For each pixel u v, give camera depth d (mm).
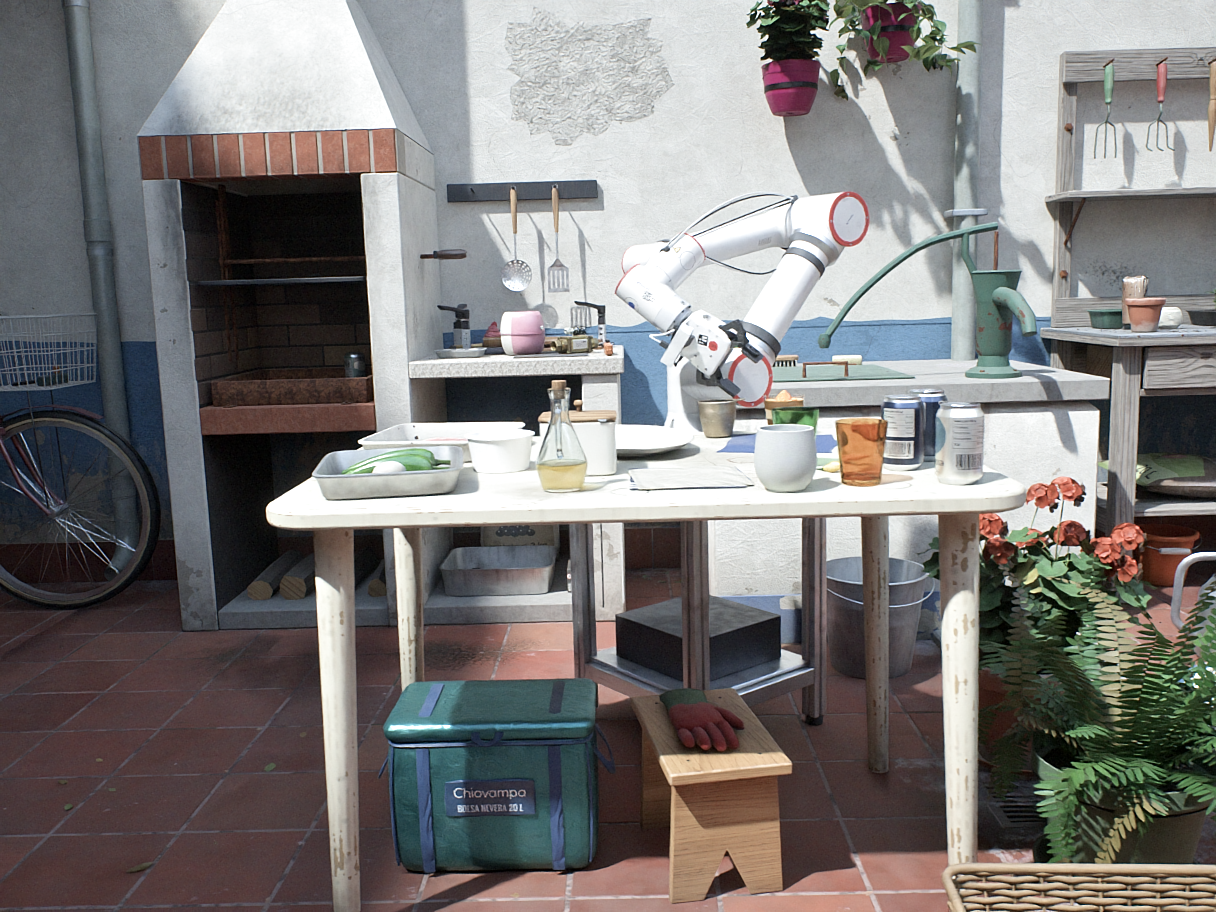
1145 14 3569
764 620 2423
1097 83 3604
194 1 3600
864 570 2150
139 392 3803
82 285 3748
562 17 3593
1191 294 3654
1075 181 3653
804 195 3671
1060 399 2902
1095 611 1866
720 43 3599
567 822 1840
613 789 2174
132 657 3068
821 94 3620
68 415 3461
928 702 2575
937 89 3613
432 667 2914
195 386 3175
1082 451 2938
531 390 3784
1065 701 1771
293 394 3213
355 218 3650
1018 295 2832
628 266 2294
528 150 3660
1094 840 1688
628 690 2385
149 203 3094
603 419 1697
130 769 2332
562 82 3623
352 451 1796
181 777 2286
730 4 3580
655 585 3655
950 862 1655
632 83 3621
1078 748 1768
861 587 2670
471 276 3727
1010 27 3580
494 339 3389
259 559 3674
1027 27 3579
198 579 3262
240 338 3542
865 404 2911
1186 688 1976
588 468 1710
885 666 2172
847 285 3715
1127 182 3651
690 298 3729
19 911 1797
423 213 3440
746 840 1768
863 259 3701
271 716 2606
